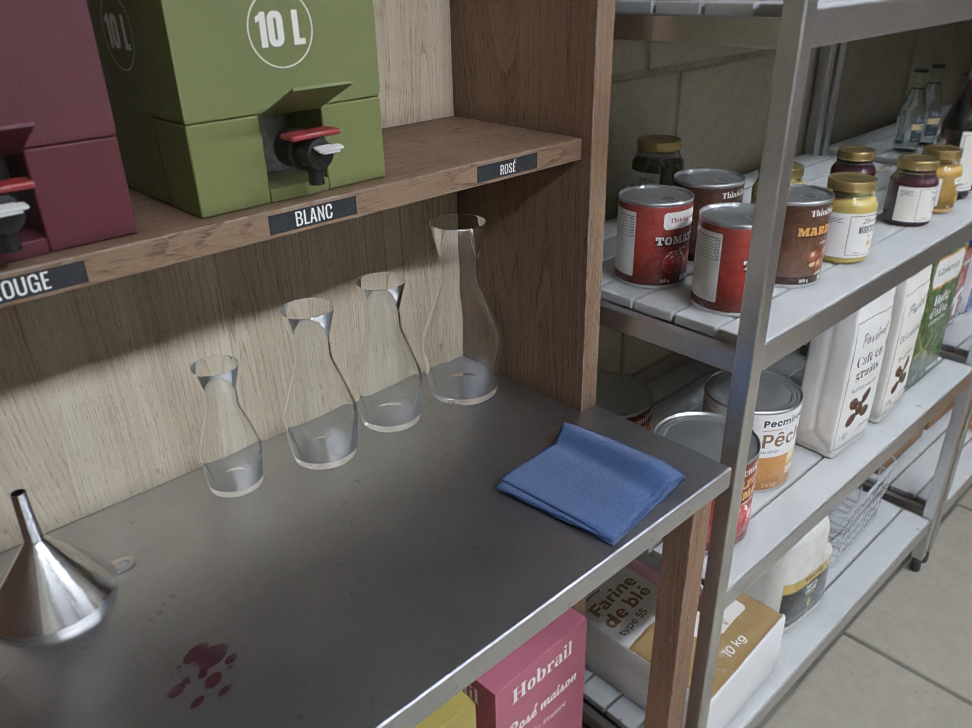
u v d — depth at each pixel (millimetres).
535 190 997
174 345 896
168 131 646
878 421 1475
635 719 1385
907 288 1359
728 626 1392
